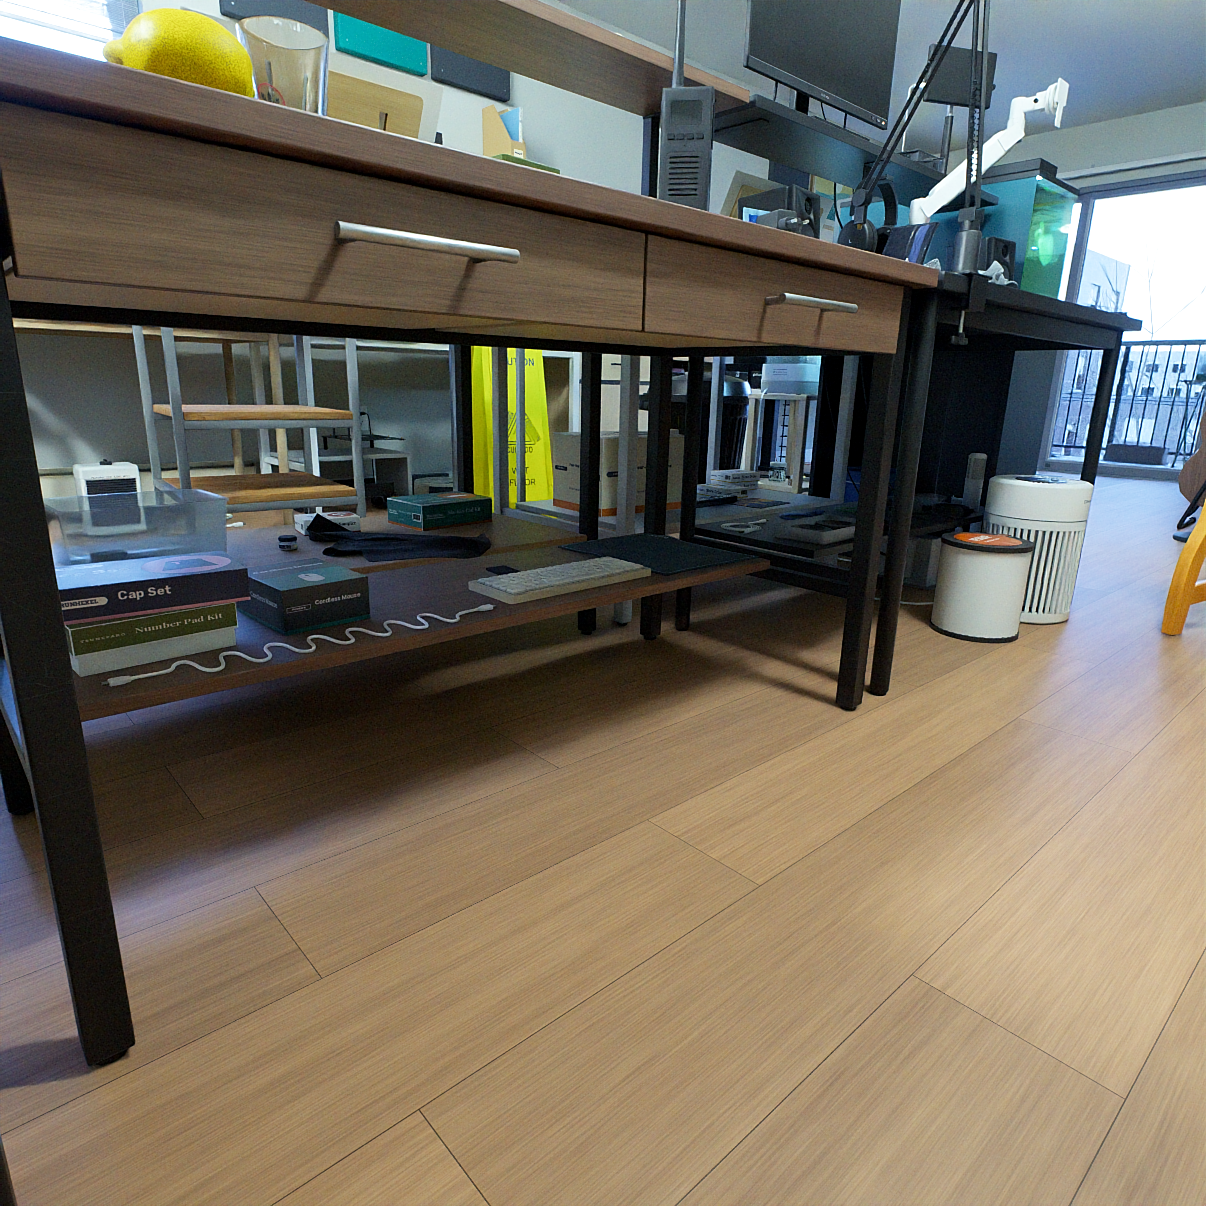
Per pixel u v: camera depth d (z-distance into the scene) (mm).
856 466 2893
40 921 834
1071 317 1674
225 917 848
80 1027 641
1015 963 811
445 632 1039
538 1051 689
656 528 1730
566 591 1229
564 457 2084
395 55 3451
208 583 916
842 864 972
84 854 613
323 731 1299
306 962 786
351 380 2197
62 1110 622
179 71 573
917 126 5704
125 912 852
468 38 1205
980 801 1131
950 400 2691
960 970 799
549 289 782
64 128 505
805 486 2923
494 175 694
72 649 829
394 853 970
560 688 1508
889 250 1481
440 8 1110
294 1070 664
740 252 976
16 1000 729
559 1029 713
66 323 2400
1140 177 5392
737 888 920
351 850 974
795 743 1300
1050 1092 662
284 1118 620
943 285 1267
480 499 1852
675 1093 651
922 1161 599
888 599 1459
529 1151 599
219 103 543
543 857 970
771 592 2258
